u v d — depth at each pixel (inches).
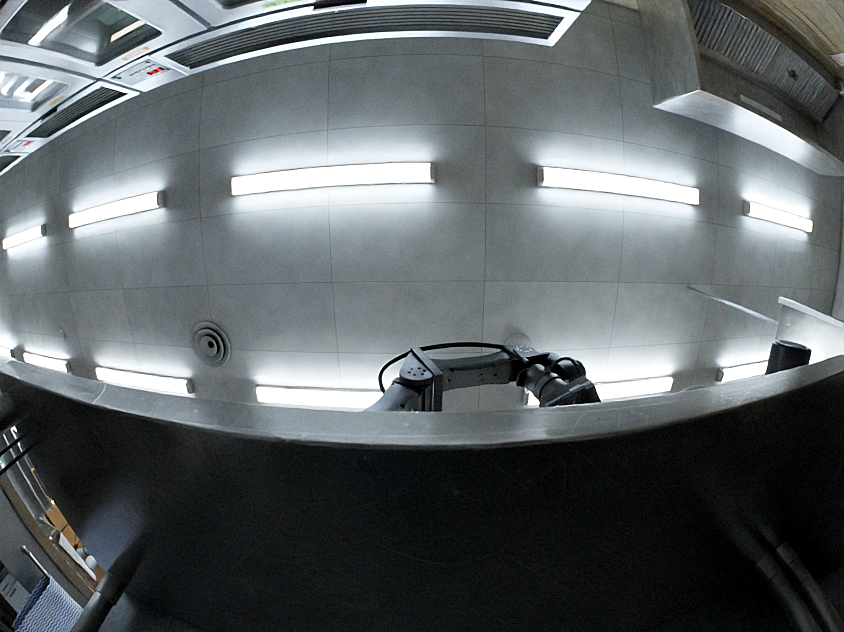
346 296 82.15
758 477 8.36
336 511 8.13
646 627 11.78
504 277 80.55
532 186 74.94
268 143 72.64
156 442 7.80
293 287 81.71
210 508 8.41
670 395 8.70
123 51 28.65
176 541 9.20
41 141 42.87
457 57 67.20
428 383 22.69
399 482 7.78
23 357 91.80
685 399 8.34
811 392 7.39
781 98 54.29
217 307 83.30
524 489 7.85
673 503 8.30
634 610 10.65
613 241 77.73
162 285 81.86
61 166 70.85
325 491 7.93
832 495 9.01
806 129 56.39
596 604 10.02
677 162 71.54
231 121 70.85
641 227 76.56
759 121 46.80
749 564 10.96
